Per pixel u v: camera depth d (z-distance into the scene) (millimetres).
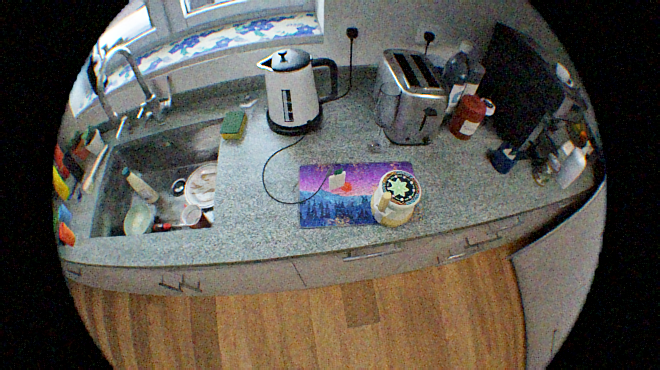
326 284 1244
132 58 517
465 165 700
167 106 726
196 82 770
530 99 580
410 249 842
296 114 681
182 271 717
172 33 751
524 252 1252
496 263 1446
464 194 651
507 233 1045
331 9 629
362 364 1181
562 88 416
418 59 678
